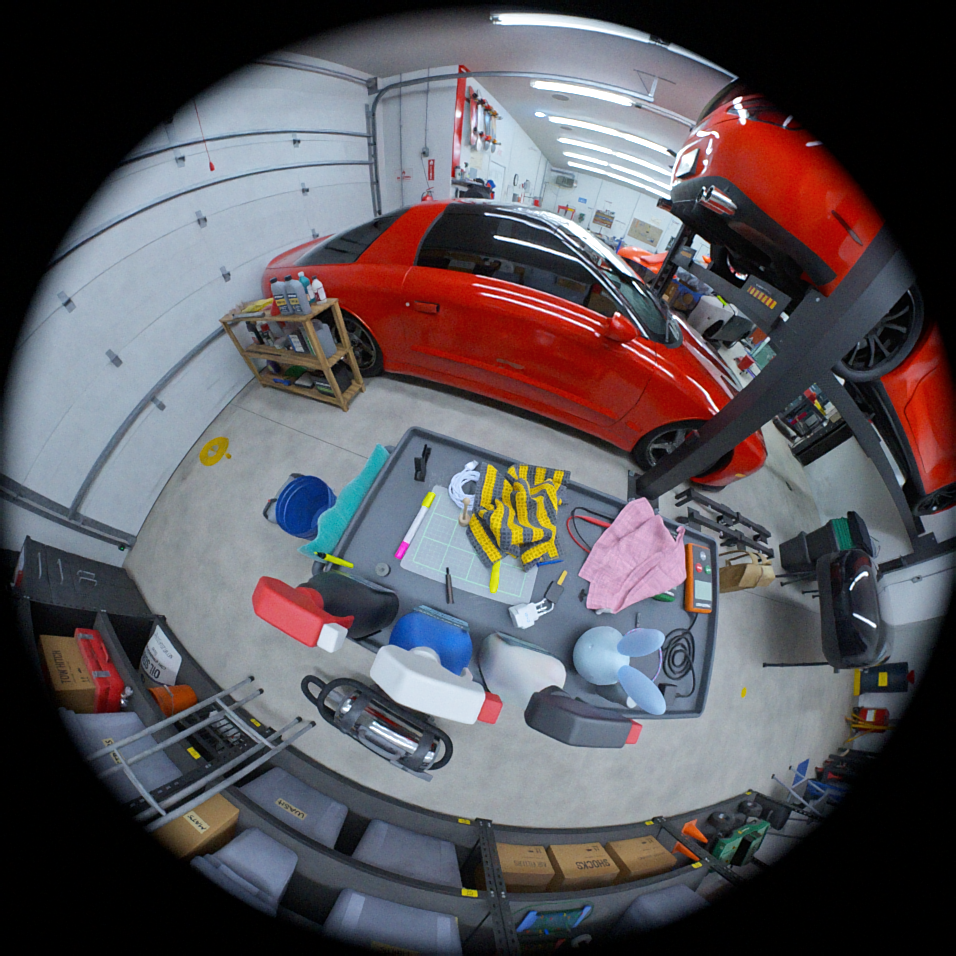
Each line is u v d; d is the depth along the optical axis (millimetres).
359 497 437
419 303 1088
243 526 1162
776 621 1085
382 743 599
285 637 927
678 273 2020
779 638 1007
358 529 420
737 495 1672
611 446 1726
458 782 679
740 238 549
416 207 830
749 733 654
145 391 798
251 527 1169
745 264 792
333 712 706
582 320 973
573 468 1589
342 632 141
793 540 1277
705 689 286
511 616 370
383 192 1827
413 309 1142
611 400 1229
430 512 450
